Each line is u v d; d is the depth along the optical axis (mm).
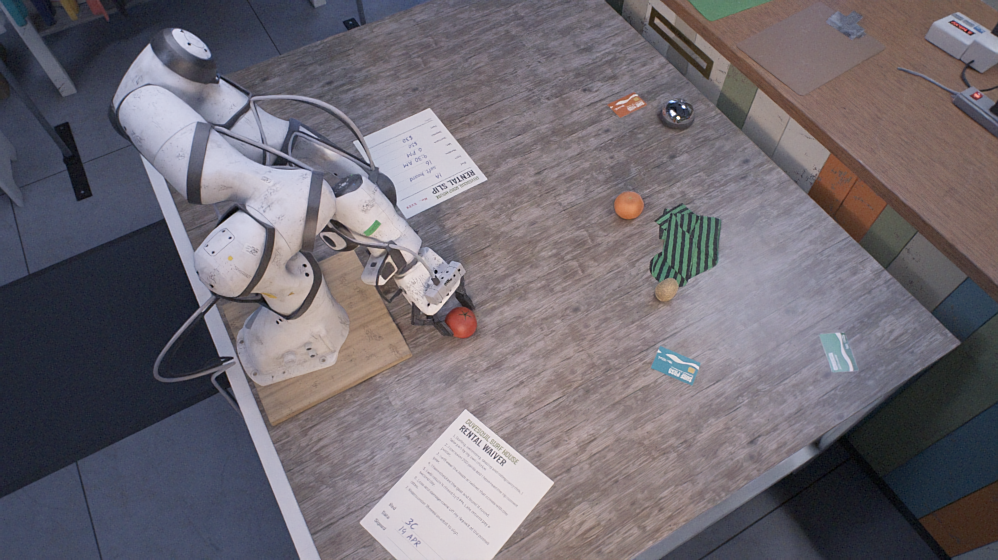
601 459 1287
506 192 1627
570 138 1716
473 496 1253
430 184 1642
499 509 1240
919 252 1577
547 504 1245
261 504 2090
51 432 2212
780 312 1448
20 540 2039
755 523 2044
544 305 1464
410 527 1225
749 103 1858
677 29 1983
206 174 1078
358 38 1925
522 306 1463
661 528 1220
